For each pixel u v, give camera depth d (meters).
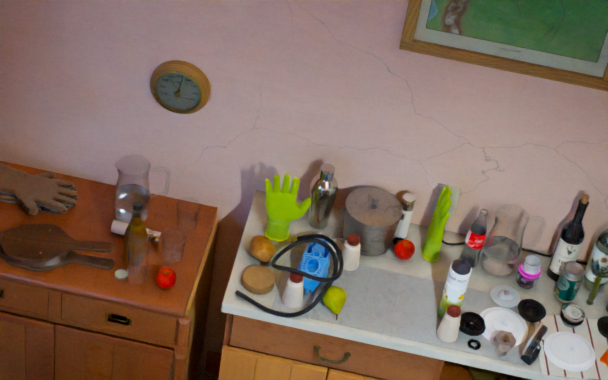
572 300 3.950
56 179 4.171
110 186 4.244
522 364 3.750
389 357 3.815
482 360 3.743
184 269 4.010
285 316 3.757
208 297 4.463
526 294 3.966
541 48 3.644
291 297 3.767
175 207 4.211
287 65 3.838
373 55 3.765
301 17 3.724
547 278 4.030
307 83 3.866
